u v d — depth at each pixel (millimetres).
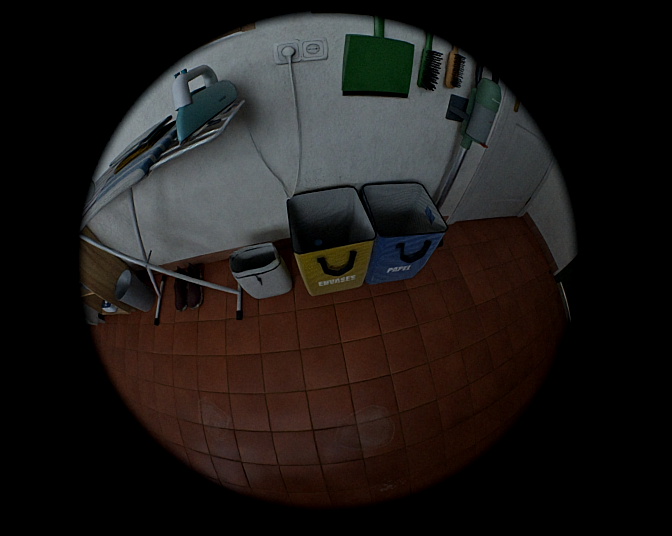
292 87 430
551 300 837
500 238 1148
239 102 388
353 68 387
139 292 874
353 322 933
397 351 846
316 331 919
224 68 331
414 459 546
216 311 983
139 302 880
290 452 612
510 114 473
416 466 519
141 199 620
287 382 797
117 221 645
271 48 316
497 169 816
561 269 832
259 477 513
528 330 780
